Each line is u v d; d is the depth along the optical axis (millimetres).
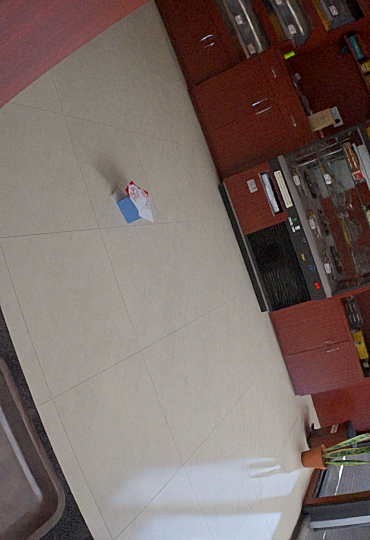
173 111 3358
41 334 1558
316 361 3626
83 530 384
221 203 3638
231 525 2229
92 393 1688
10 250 1547
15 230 1597
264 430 2997
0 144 1646
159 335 2237
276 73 3399
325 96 3769
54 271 1720
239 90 3551
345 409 4060
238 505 2364
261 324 3581
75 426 1551
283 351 3791
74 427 1545
